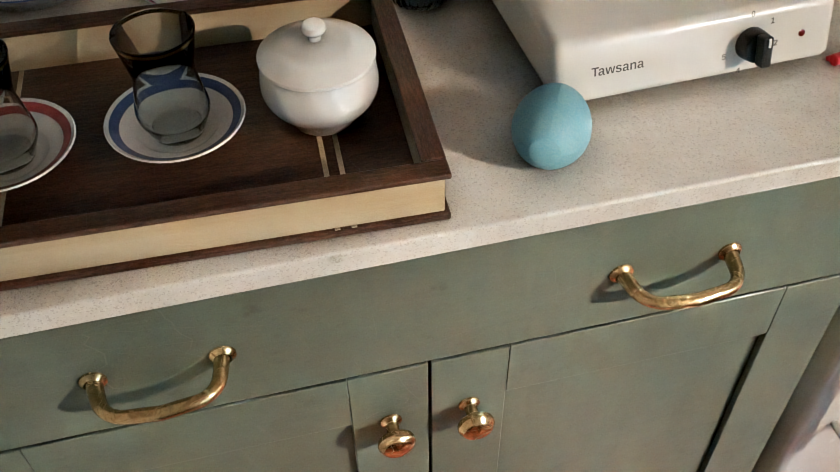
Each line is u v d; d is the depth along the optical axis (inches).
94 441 28.62
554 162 25.65
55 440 28.24
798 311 33.40
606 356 32.42
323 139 27.66
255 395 28.92
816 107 28.74
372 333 28.06
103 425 28.12
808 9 28.59
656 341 32.51
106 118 27.25
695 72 28.68
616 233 27.41
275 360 27.85
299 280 25.17
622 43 27.46
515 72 30.18
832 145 27.50
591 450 38.20
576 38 27.19
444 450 34.49
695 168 26.89
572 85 27.74
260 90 27.04
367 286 26.37
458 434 33.87
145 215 23.40
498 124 28.38
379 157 27.07
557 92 25.75
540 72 28.60
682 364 34.80
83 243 23.55
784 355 35.60
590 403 35.26
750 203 27.95
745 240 29.31
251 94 29.20
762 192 27.70
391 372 29.85
